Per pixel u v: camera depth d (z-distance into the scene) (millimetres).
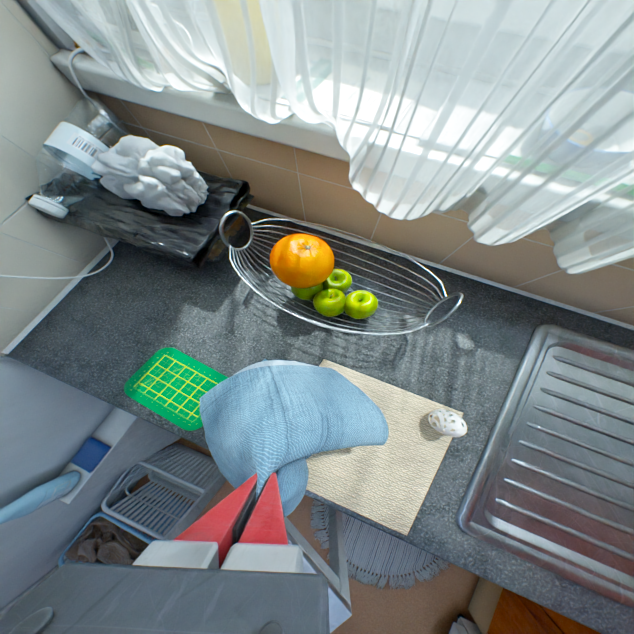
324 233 414
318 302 312
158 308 383
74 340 372
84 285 398
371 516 296
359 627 953
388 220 326
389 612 963
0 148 260
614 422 328
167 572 51
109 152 269
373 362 351
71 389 519
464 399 334
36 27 238
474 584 981
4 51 230
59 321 382
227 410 176
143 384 349
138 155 245
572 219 208
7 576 683
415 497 300
